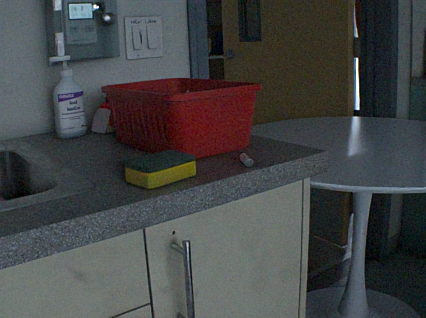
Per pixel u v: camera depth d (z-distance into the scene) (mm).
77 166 795
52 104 1127
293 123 1882
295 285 905
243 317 831
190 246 724
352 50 2137
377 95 2050
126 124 995
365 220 1572
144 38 1238
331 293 1952
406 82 2083
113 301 657
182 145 777
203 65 1363
